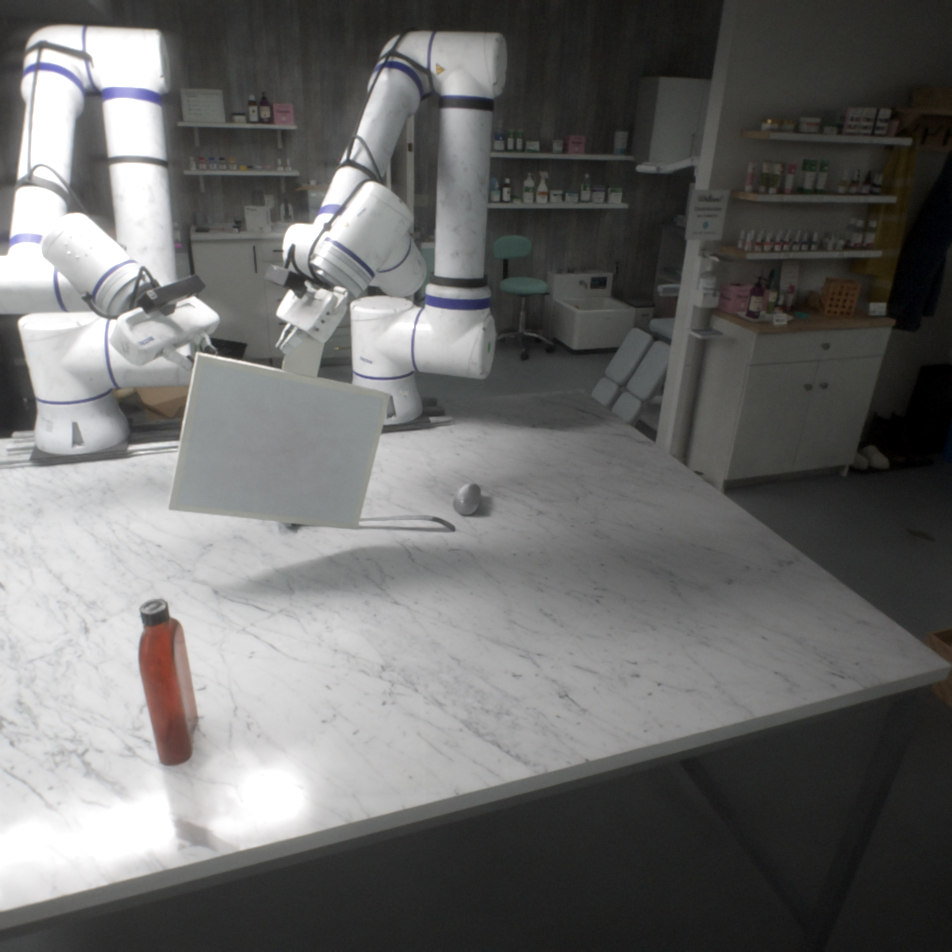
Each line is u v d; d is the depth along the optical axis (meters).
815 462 3.736
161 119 1.586
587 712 1.030
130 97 1.525
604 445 1.866
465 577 1.317
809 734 2.225
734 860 1.835
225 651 1.116
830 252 3.413
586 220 5.810
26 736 0.952
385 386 1.843
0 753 0.926
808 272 3.656
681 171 5.884
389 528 1.460
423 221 5.415
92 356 1.585
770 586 1.327
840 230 3.609
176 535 1.406
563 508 1.560
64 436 1.632
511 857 1.822
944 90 3.227
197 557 1.341
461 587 1.289
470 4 4.897
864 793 1.294
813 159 3.234
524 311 5.580
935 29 3.302
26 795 0.872
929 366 4.167
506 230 5.642
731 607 1.265
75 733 0.960
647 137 5.445
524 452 1.809
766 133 3.073
